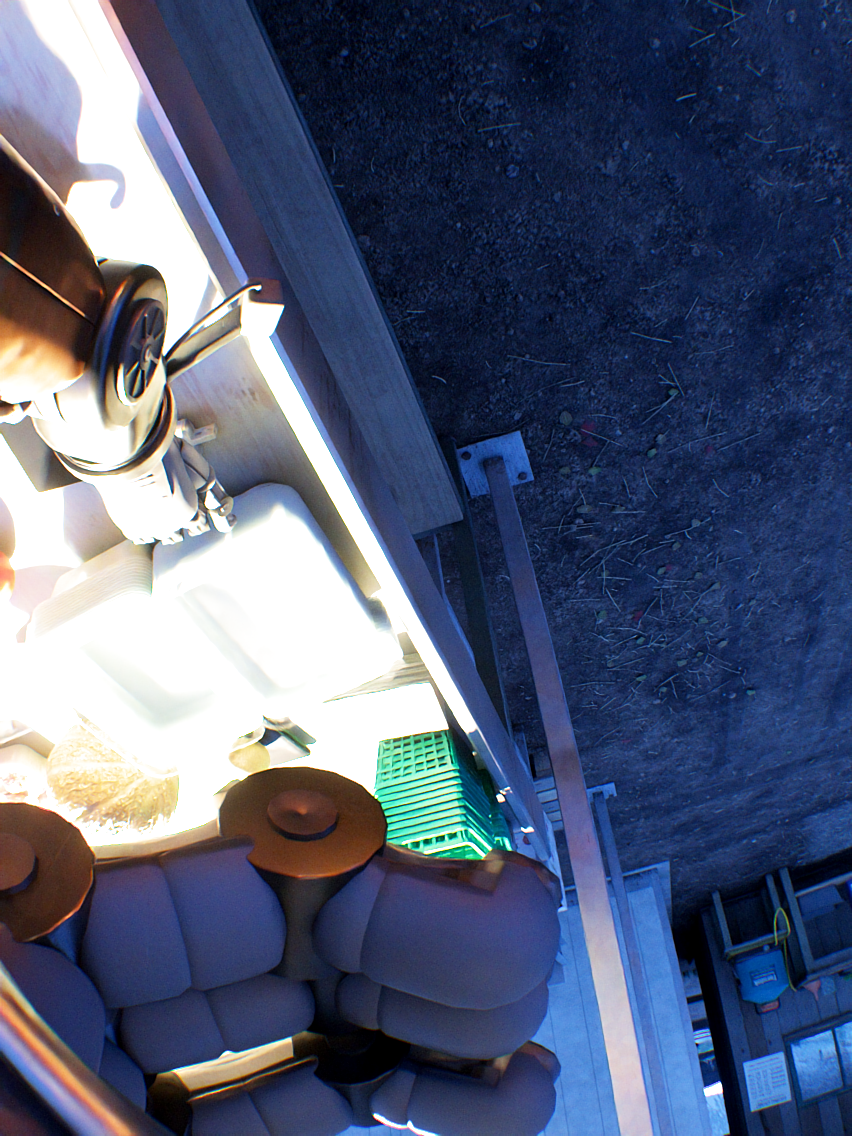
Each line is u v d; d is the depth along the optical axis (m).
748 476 1.778
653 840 3.607
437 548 1.759
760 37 0.979
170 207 0.382
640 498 1.802
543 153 1.159
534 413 1.586
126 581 0.508
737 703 2.627
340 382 1.170
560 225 1.266
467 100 1.077
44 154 0.341
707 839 3.740
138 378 0.267
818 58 0.999
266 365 0.411
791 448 1.718
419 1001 0.053
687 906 4.834
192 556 0.501
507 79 1.052
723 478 1.776
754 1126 3.759
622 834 3.470
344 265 1.021
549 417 1.598
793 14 0.933
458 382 1.510
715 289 1.381
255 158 0.882
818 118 1.094
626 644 2.244
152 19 0.301
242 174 0.896
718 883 4.498
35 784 0.851
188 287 0.423
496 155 1.157
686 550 1.961
